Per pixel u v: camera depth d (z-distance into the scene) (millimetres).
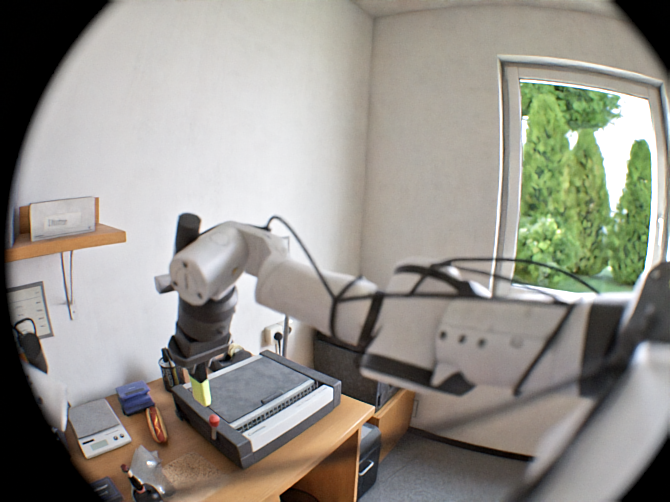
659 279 160
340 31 1430
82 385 618
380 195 1809
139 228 803
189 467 538
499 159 1448
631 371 92
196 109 895
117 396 707
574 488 60
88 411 548
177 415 689
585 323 199
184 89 832
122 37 565
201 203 993
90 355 659
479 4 1297
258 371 882
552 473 69
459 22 1399
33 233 352
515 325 248
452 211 1612
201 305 389
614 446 62
